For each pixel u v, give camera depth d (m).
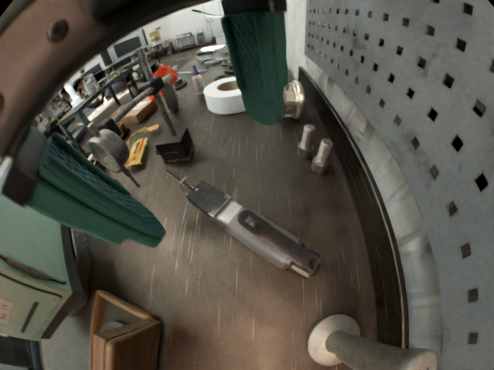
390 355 0.051
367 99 0.185
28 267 0.066
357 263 0.207
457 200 0.069
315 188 0.282
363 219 0.230
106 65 2.506
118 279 0.210
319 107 0.384
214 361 0.149
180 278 0.215
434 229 0.094
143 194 0.302
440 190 0.088
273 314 0.184
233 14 0.052
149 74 0.194
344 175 0.292
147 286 0.207
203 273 0.219
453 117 0.061
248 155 0.334
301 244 0.195
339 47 0.213
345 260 0.212
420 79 0.084
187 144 0.325
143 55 0.166
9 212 0.063
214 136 0.377
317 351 0.138
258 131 0.375
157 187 0.308
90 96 1.281
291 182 0.292
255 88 0.090
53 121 1.609
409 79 0.098
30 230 0.097
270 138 0.358
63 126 1.216
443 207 0.085
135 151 0.383
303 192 0.279
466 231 0.057
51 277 0.098
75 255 0.185
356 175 0.250
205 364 0.146
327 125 0.352
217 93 0.399
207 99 0.413
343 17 0.160
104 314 0.166
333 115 0.311
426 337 0.087
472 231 0.051
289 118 0.399
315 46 0.315
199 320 0.182
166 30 5.377
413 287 0.149
